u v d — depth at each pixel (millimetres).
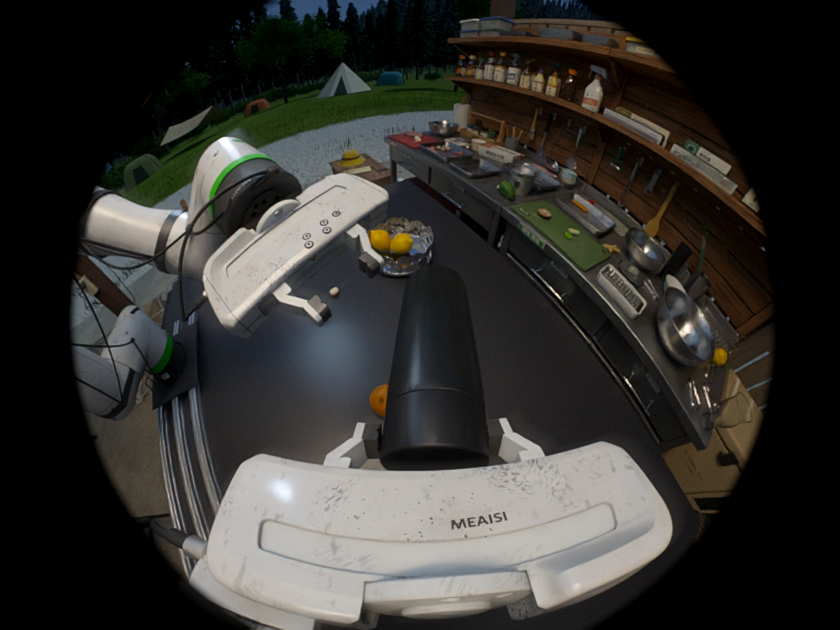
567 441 501
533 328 685
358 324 676
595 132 791
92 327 1341
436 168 1085
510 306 726
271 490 79
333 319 682
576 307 770
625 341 614
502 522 71
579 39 458
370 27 30775
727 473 351
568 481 84
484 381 595
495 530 68
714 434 418
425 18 23516
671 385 455
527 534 65
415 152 1168
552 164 1110
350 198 225
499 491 86
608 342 683
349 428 520
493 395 575
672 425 471
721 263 503
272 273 181
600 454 93
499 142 1250
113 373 249
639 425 501
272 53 9824
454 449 115
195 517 298
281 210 200
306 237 199
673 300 549
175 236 223
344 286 750
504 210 850
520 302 736
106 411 219
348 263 807
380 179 1864
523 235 863
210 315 673
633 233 750
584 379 594
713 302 565
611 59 410
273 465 93
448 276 245
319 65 26676
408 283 258
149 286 1745
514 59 810
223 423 483
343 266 799
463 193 1055
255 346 621
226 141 198
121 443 806
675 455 590
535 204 866
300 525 66
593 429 512
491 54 821
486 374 605
